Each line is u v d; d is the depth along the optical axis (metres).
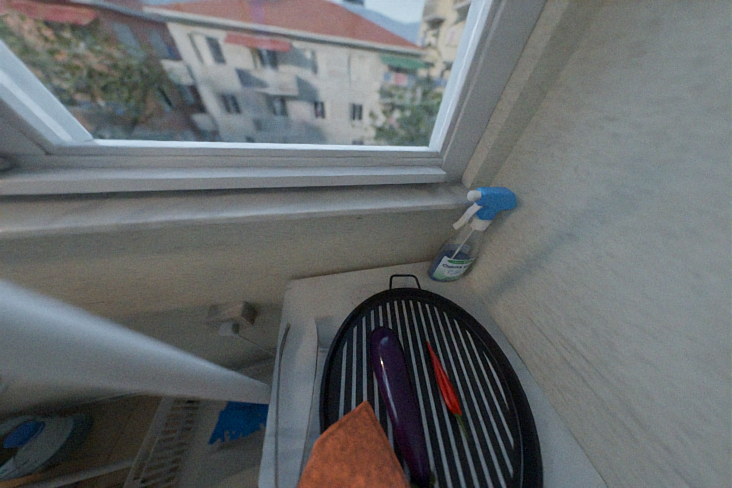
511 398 0.283
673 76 0.161
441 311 0.377
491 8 0.203
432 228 0.414
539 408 0.279
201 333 0.531
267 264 0.377
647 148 0.178
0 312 0.053
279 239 0.335
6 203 0.208
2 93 0.175
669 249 0.171
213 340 0.583
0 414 0.630
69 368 0.069
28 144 0.195
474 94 0.258
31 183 0.192
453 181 0.365
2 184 0.188
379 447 0.223
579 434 0.253
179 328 0.483
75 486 0.615
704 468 0.165
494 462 0.235
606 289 0.214
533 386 0.299
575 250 0.239
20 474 0.573
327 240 0.365
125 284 0.330
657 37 0.167
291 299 0.369
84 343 0.071
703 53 0.148
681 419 0.174
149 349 0.096
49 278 0.286
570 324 0.251
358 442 0.221
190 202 0.239
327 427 0.238
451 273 0.400
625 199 0.194
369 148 0.294
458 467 0.229
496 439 0.248
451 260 0.367
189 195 0.250
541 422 0.267
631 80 0.183
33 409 0.664
